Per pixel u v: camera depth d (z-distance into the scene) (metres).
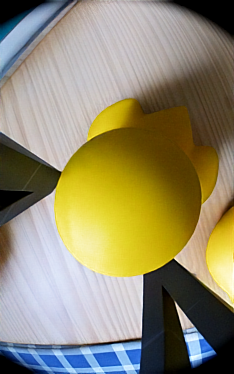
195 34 0.107
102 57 0.120
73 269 0.144
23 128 0.136
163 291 0.057
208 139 0.115
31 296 0.155
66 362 0.157
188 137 0.083
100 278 0.141
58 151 0.134
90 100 0.125
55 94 0.129
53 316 0.154
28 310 0.158
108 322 0.145
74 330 0.152
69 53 0.123
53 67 0.126
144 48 0.114
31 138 0.136
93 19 0.117
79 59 0.122
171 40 0.110
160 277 0.062
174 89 0.115
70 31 0.121
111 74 0.120
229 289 0.093
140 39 0.114
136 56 0.116
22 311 0.160
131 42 0.115
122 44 0.116
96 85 0.123
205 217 0.122
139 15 0.111
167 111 0.082
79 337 0.153
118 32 0.115
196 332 0.130
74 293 0.147
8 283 0.158
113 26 0.115
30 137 0.136
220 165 0.116
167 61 0.113
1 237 0.152
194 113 0.115
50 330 0.157
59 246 0.143
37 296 0.154
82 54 0.122
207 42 0.106
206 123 0.114
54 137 0.133
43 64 0.127
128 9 0.112
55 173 0.060
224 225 0.097
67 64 0.124
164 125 0.081
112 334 0.146
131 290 0.138
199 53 0.109
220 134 0.113
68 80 0.126
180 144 0.082
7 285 0.159
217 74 0.109
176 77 0.113
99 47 0.119
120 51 0.117
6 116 0.137
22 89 0.132
